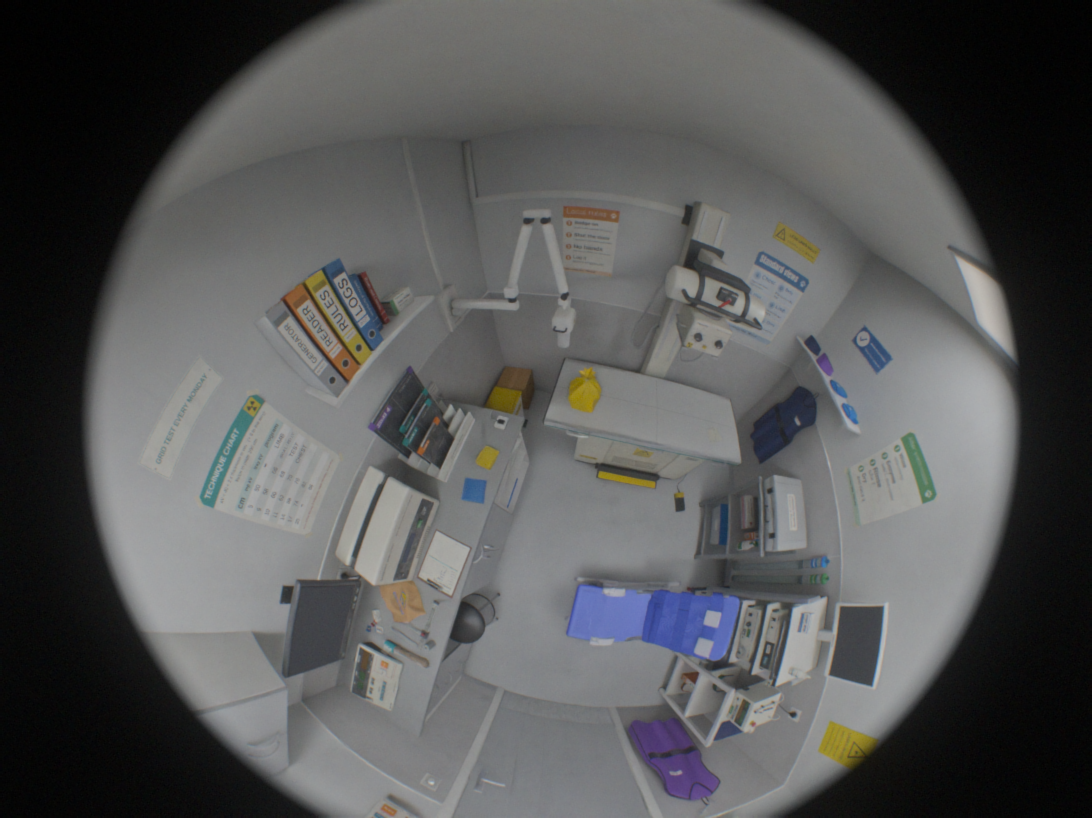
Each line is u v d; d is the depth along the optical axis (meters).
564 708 0.718
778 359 1.213
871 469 0.347
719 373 1.612
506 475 1.433
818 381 0.867
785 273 0.703
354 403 0.736
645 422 1.425
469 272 1.289
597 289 1.395
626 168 0.638
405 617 0.660
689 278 0.668
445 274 1.075
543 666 1.041
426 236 0.786
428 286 0.985
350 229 0.413
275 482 0.357
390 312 0.647
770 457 1.287
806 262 0.554
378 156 0.292
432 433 0.999
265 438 0.326
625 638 0.924
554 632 1.243
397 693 0.352
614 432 1.390
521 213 1.014
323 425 0.584
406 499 0.765
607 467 1.921
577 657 1.090
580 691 0.866
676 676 0.775
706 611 0.740
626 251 1.093
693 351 1.547
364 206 0.404
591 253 1.171
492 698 0.720
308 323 0.296
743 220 0.613
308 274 0.349
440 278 1.031
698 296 0.691
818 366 0.752
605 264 1.214
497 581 1.506
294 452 0.449
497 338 2.034
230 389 0.188
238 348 0.192
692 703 0.435
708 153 0.392
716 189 0.547
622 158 0.592
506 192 0.891
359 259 0.524
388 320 0.632
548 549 1.675
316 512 0.533
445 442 1.130
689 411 1.468
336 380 0.429
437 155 0.516
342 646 0.312
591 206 0.898
